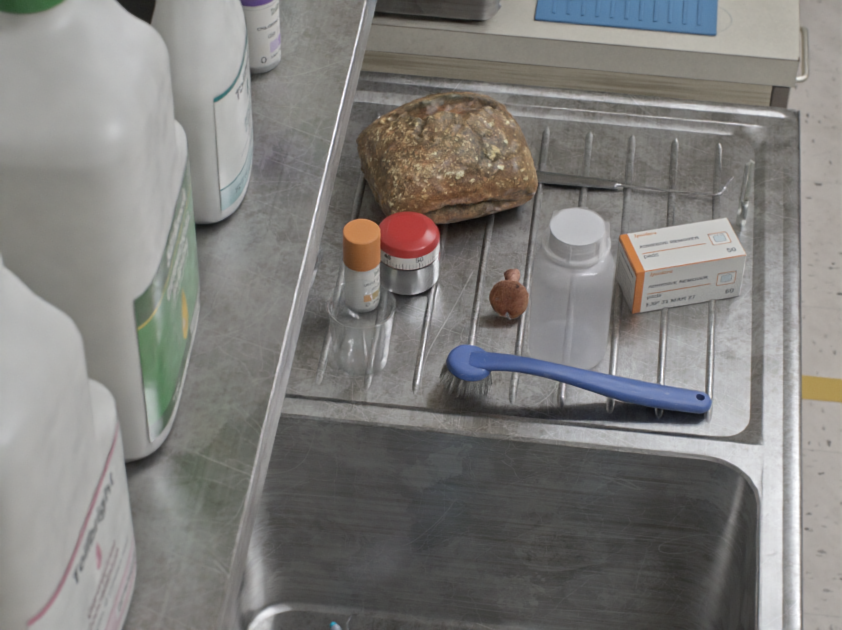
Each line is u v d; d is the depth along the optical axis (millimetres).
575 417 1934
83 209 1021
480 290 2047
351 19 1449
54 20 1018
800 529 1834
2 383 875
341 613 2089
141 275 1068
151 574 1104
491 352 1937
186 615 1085
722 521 1934
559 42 2313
